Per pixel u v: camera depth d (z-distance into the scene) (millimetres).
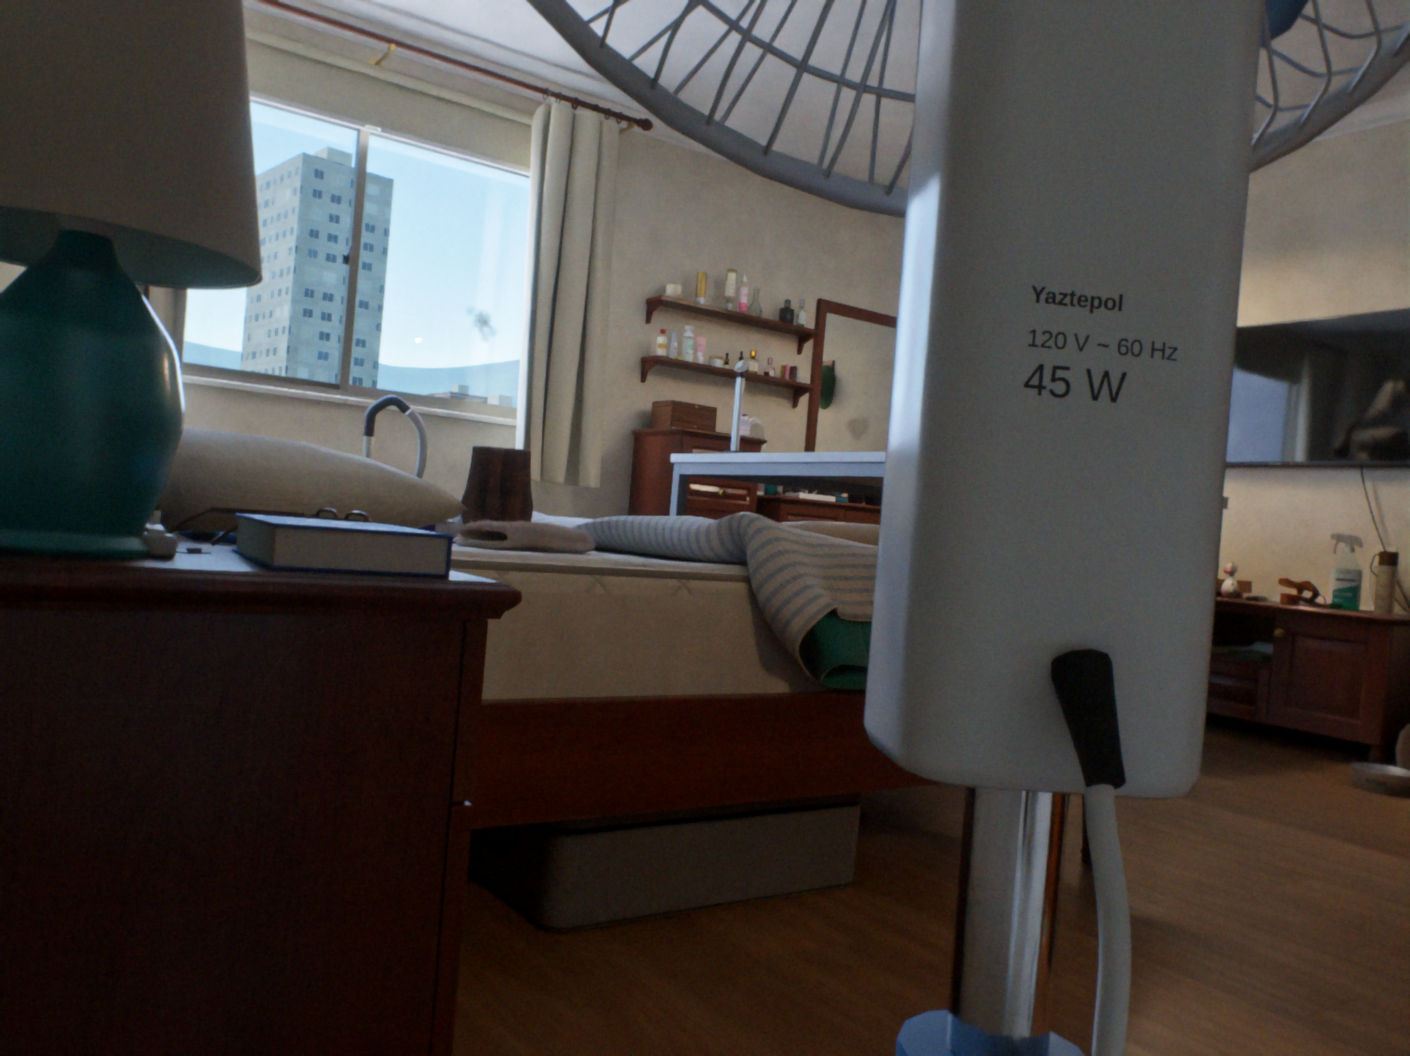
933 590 242
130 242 854
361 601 744
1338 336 3996
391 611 763
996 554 237
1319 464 4023
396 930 785
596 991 1381
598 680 1492
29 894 654
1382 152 3970
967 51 245
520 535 1661
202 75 709
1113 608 239
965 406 240
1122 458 239
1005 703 237
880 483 4283
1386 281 3929
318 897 752
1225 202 241
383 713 771
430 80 4161
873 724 271
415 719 785
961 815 2446
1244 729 4142
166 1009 701
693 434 4433
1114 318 239
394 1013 787
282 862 737
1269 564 4211
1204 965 1648
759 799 1614
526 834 1628
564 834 1555
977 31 243
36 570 636
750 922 1670
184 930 704
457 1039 1227
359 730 762
